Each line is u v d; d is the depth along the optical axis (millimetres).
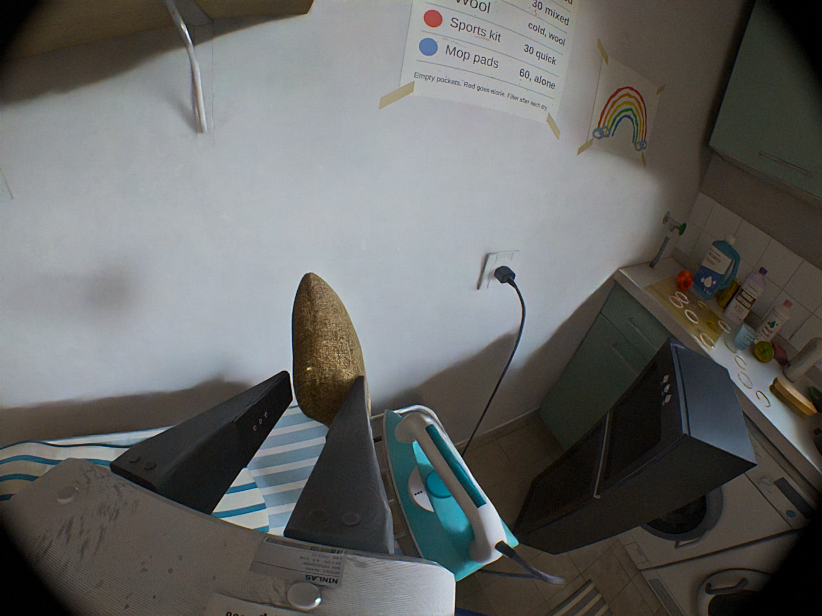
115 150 240
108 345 375
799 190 400
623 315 914
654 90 484
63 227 246
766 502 361
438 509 301
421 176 447
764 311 675
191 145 290
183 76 234
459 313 676
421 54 327
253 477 340
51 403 361
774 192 581
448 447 305
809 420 363
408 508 326
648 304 779
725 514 460
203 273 397
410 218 485
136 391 455
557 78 405
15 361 280
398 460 373
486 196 513
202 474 78
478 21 313
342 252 476
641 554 714
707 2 348
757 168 500
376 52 310
